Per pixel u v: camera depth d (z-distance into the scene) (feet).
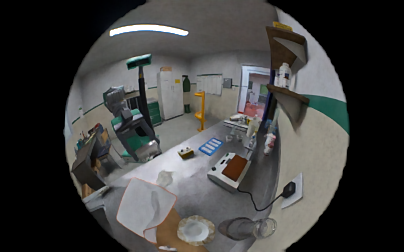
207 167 1.428
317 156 0.250
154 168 1.300
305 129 0.573
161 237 0.346
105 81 3.357
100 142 3.287
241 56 6.052
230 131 2.525
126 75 5.123
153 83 8.069
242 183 1.131
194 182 1.165
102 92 3.556
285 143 1.206
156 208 0.669
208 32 3.364
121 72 4.478
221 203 0.879
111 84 4.140
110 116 5.253
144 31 1.699
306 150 0.452
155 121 8.432
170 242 0.315
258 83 20.705
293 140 0.875
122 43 1.566
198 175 1.280
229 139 1.944
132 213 0.494
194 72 10.592
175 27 2.345
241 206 0.808
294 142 0.818
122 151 4.950
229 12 1.090
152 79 7.742
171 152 1.700
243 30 2.497
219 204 0.867
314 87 0.335
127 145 0.565
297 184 0.346
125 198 0.644
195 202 0.889
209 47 6.121
